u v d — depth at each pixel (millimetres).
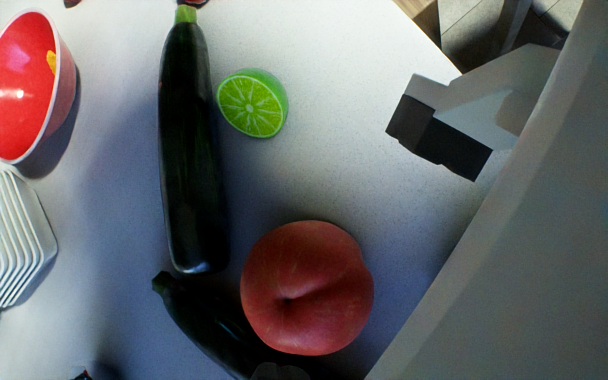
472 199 251
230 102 277
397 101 266
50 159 389
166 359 342
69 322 389
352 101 276
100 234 363
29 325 421
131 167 346
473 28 1073
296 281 215
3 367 459
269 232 244
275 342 226
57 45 292
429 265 262
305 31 286
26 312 422
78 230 375
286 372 116
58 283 392
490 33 1057
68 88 323
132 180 346
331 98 281
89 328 377
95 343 376
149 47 336
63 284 389
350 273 224
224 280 316
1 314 447
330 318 212
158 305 341
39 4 399
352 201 279
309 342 216
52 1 390
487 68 61
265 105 267
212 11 313
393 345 51
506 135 71
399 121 84
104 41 357
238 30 305
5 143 342
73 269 381
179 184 273
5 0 431
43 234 362
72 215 378
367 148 274
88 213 368
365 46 272
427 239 262
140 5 340
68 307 388
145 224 342
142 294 347
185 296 295
